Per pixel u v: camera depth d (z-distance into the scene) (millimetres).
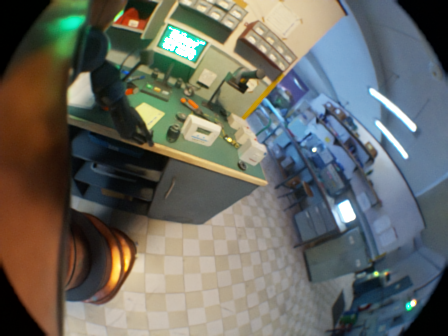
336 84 3529
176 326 541
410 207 717
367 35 604
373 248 1087
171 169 503
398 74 633
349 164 1864
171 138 413
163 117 490
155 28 399
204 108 748
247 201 1812
